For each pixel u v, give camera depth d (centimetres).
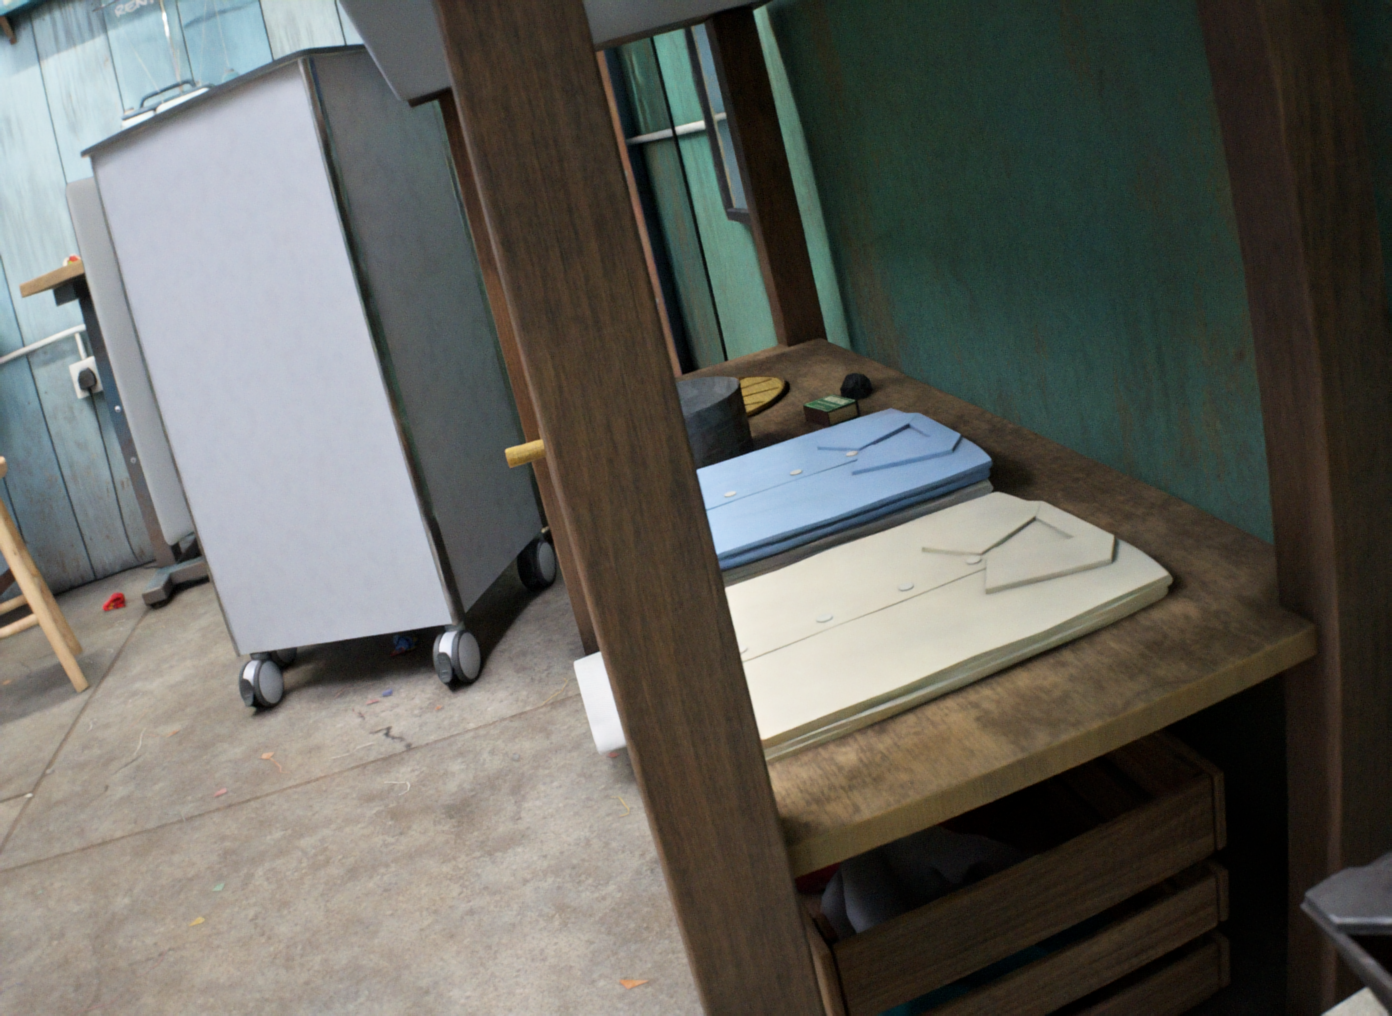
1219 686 63.8
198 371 178.8
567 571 176.5
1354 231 57.5
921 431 107.7
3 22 277.0
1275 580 70.8
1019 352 122.7
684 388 136.6
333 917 128.9
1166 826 76.5
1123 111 89.2
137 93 293.5
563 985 108.4
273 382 175.9
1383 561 62.1
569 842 132.2
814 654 77.0
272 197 167.0
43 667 252.8
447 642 180.2
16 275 296.9
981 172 119.1
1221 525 80.5
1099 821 99.4
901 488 96.2
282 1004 114.9
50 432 307.2
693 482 53.9
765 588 89.7
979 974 84.2
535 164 49.9
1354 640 62.8
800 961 60.1
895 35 130.0
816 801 64.1
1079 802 112.3
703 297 291.1
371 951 120.9
